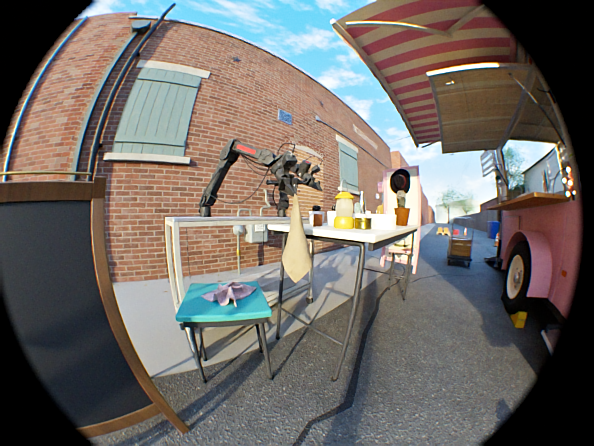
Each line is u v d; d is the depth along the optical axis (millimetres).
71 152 742
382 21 420
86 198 231
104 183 271
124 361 216
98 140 941
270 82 2434
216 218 766
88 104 730
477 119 759
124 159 1235
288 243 581
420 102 1119
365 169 4791
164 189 1636
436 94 744
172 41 1188
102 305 229
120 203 1294
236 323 508
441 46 393
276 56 2420
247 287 660
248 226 2131
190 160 1807
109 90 881
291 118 2799
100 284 239
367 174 4890
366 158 4863
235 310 520
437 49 439
